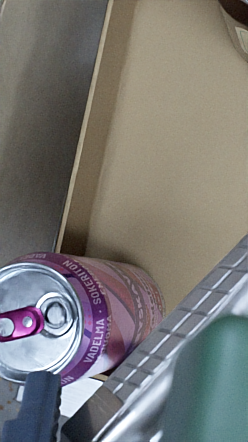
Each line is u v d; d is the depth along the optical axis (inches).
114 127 19.77
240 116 18.88
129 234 19.39
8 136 22.38
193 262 18.86
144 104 19.61
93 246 19.62
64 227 18.01
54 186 26.84
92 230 19.67
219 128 19.00
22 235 25.09
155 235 19.20
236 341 2.67
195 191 19.02
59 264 13.32
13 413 55.33
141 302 16.02
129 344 15.34
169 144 19.32
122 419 9.06
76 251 19.17
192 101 19.26
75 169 18.06
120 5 18.79
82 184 18.63
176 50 19.51
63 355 12.92
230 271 9.92
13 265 13.08
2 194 22.90
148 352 9.59
